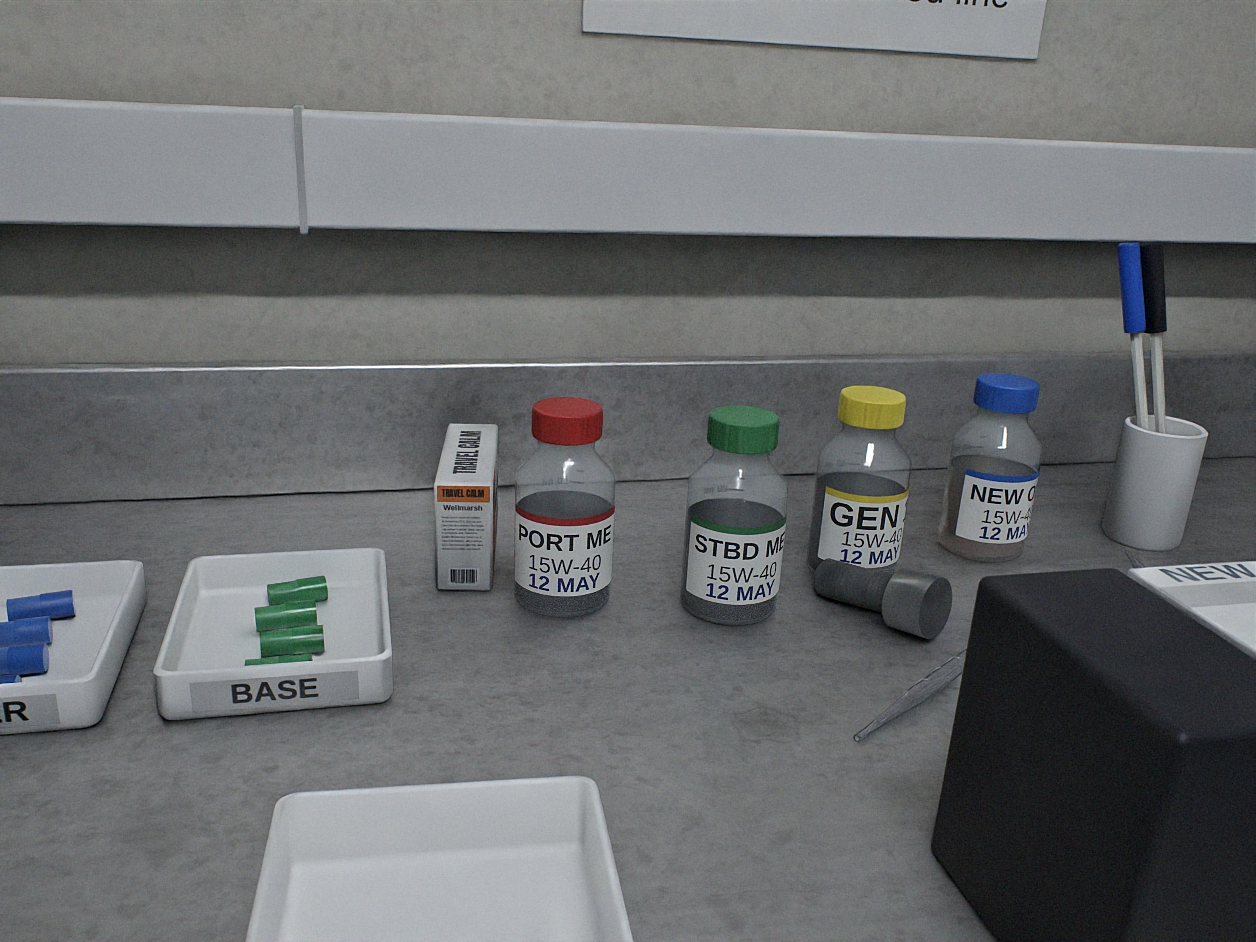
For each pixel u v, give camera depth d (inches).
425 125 22.43
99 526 23.13
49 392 23.27
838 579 20.99
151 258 23.38
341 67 22.93
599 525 19.71
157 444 24.18
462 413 25.58
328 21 22.56
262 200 22.21
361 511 24.60
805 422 27.79
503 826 13.71
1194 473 24.05
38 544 22.14
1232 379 30.47
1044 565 23.56
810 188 24.84
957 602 21.62
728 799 15.30
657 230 24.36
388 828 13.44
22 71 21.61
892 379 27.94
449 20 23.09
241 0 22.06
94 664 16.26
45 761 15.38
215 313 24.09
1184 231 27.55
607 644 19.34
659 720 17.11
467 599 20.73
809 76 25.31
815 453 28.18
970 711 13.28
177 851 13.76
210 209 22.04
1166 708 10.30
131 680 17.48
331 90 23.04
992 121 26.76
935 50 25.67
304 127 21.91
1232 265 29.87
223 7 22.03
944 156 25.33
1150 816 10.25
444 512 20.40
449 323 25.38
